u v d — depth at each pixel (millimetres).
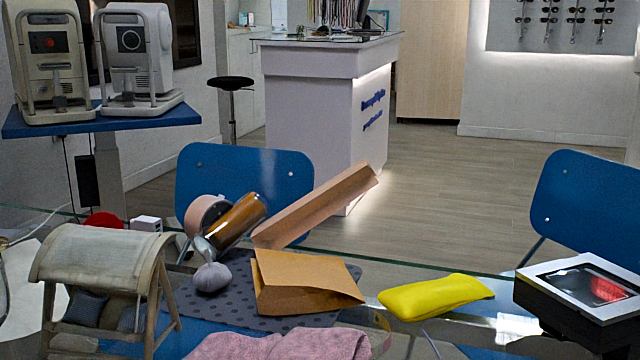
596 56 4747
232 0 5400
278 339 812
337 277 952
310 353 754
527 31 4775
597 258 881
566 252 2853
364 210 3399
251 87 5212
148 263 728
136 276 719
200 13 4357
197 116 2465
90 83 3274
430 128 5567
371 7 7414
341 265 1029
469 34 5011
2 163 2776
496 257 2792
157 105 2451
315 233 3062
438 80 5555
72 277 736
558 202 1552
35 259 749
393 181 3943
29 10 2127
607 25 4578
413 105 5667
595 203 1459
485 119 5181
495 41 4876
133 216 3285
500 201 3566
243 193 1564
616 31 4570
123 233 787
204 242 1025
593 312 729
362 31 3637
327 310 886
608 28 4582
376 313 855
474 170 4208
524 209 3433
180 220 1615
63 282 735
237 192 1569
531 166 4318
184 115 2474
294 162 1505
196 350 781
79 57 2341
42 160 3014
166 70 2543
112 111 2397
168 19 2474
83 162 2635
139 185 3820
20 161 2878
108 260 744
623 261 1373
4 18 2370
